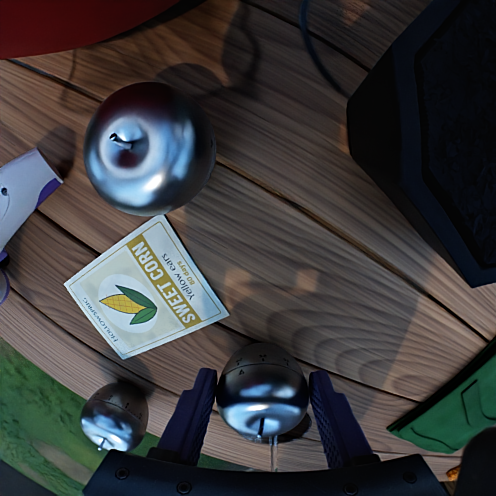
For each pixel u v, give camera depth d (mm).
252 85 121
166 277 153
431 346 169
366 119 92
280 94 122
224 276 153
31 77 115
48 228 148
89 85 120
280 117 126
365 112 92
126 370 185
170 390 187
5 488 261
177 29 111
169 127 75
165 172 80
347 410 96
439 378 182
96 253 155
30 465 2244
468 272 78
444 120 61
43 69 114
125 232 147
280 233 145
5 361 1347
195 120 81
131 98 72
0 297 137
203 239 147
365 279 152
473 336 168
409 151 66
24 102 121
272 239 146
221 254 149
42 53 71
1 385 1484
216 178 137
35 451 1942
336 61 115
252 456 220
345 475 52
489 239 72
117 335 169
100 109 74
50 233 149
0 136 127
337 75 117
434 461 246
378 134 82
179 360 176
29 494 286
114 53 114
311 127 127
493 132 57
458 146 62
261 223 143
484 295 155
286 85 120
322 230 144
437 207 71
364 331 164
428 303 157
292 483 51
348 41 110
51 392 1391
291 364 133
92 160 78
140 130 75
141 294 157
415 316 160
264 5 106
